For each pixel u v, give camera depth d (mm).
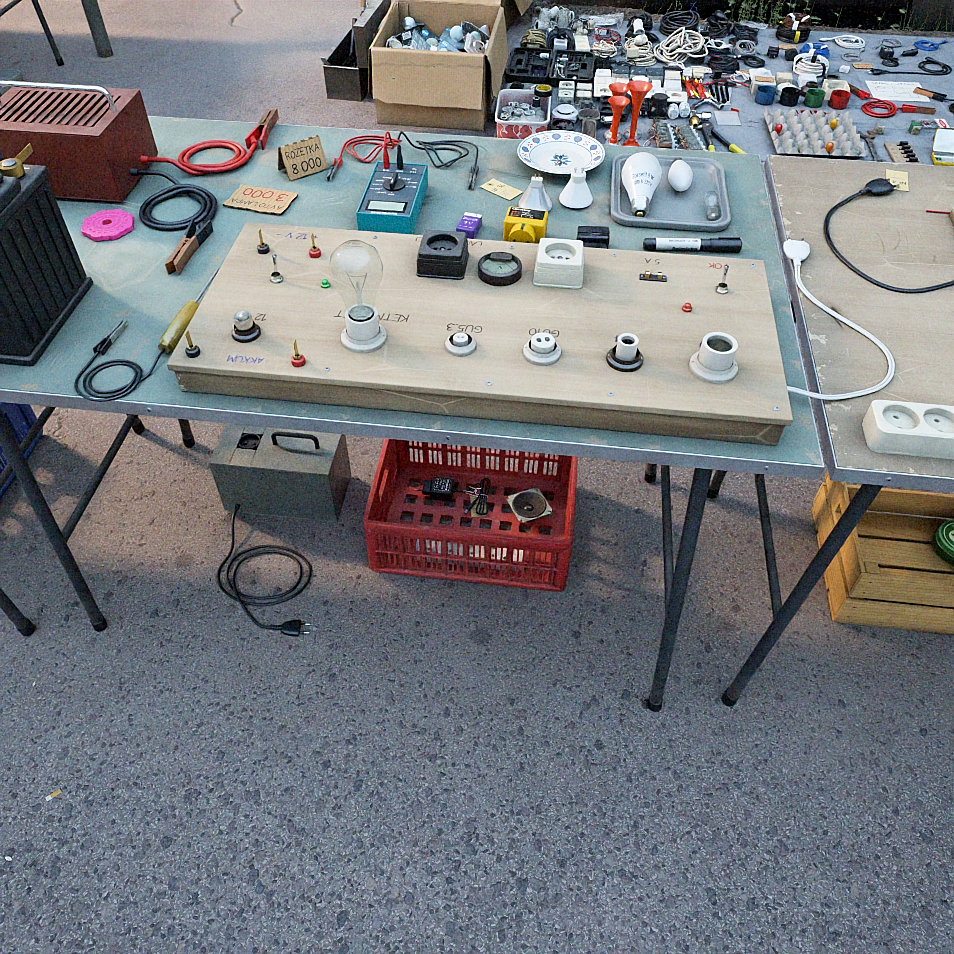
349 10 3745
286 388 964
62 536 1410
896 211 1256
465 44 2990
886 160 2842
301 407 973
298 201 1274
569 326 1000
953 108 3081
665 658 1369
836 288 1127
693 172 1329
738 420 905
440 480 1823
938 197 1283
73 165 1225
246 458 1705
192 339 983
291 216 1246
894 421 925
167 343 1026
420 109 2958
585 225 1230
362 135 1403
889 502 1771
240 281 1060
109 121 1212
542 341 950
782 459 918
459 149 1383
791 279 1157
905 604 1562
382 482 1732
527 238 1165
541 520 1788
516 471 1851
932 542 1745
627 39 3482
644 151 1379
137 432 1971
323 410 969
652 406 908
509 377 939
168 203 1270
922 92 3166
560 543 1550
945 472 906
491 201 1275
